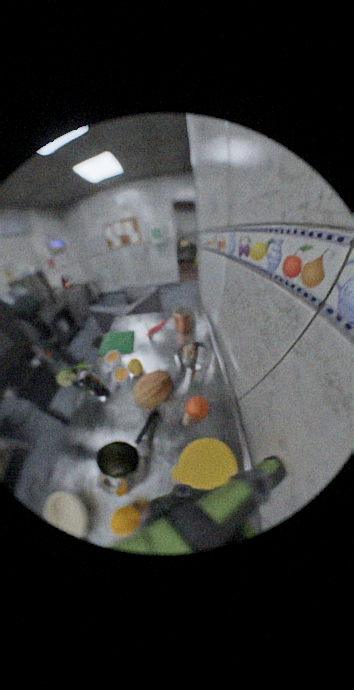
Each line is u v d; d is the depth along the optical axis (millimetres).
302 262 81
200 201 333
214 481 147
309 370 86
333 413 52
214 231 293
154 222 2282
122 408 355
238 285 233
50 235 1806
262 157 61
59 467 207
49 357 1537
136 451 209
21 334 308
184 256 6134
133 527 96
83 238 2423
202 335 557
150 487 188
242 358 244
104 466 202
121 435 291
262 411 161
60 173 787
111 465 216
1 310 235
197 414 270
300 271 87
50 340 535
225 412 276
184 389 383
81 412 346
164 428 300
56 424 976
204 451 194
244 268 197
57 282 2209
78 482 185
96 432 297
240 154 86
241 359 249
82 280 3070
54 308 1632
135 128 456
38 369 443
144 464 232
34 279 1274
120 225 2291
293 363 109
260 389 175
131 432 297
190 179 1599
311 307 83
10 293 276
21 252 1288
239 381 257
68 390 1310
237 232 187
